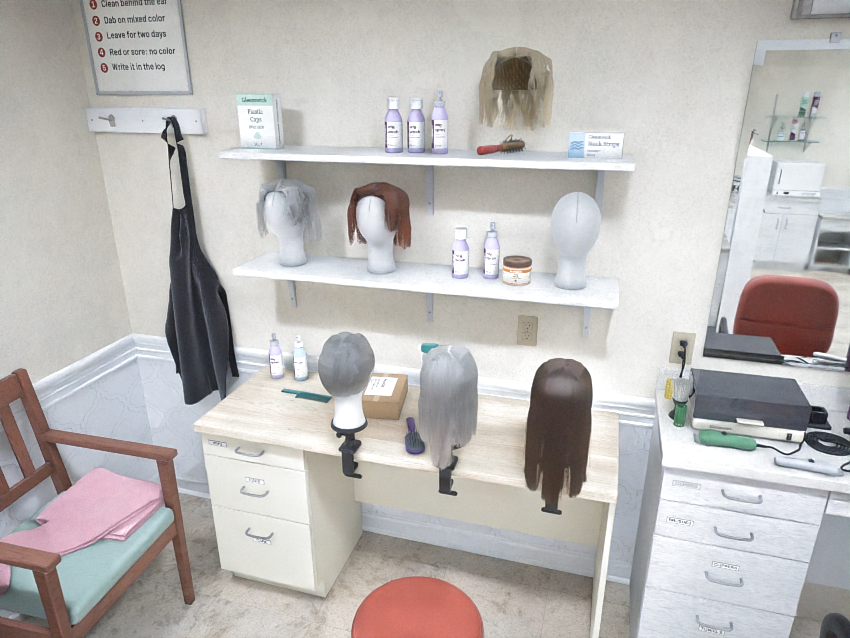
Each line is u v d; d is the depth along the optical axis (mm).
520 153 1930
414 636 1584
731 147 1829
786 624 1848
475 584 2448
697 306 2014
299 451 2076
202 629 2254
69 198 2371
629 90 1855
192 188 2415
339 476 2404
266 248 2412
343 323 2427
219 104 2259
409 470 2457
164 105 2326
